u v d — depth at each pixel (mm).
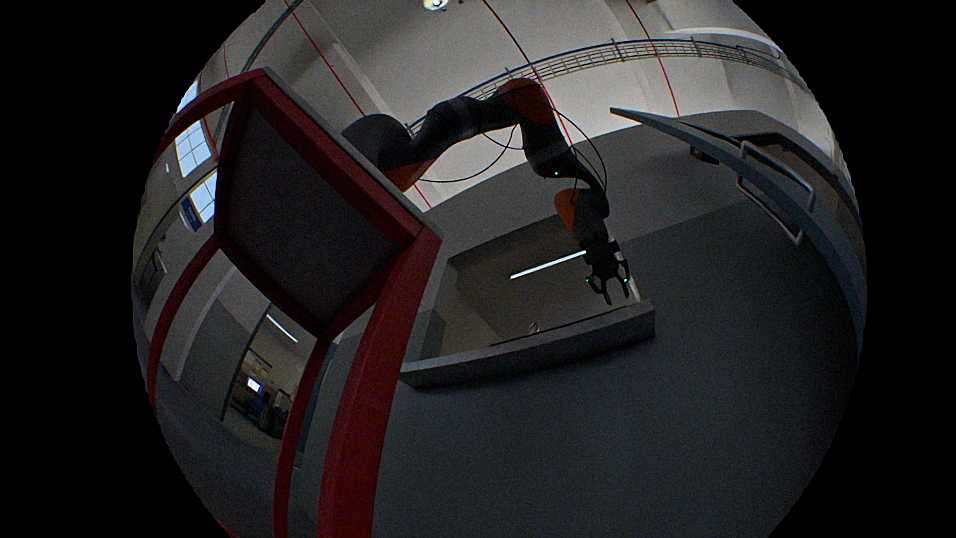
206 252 194
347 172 186
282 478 178
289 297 360
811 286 274
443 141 541
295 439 247
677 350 540
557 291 3155
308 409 2303
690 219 790
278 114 122
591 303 3283
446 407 791
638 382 551
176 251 1669
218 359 1306
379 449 114
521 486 495
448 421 746
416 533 450
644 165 1218
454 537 419
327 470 89
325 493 75
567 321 3566
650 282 731
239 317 1800
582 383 636
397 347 165
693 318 565
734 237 612
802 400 162
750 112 1033
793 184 278
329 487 77
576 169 635
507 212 1569
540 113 549
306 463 843
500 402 718
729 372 401
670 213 872
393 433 799
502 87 537
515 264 2888
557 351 663
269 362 4510
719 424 338
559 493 440
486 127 602
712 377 428
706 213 757
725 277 563
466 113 518
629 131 1705
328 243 273
